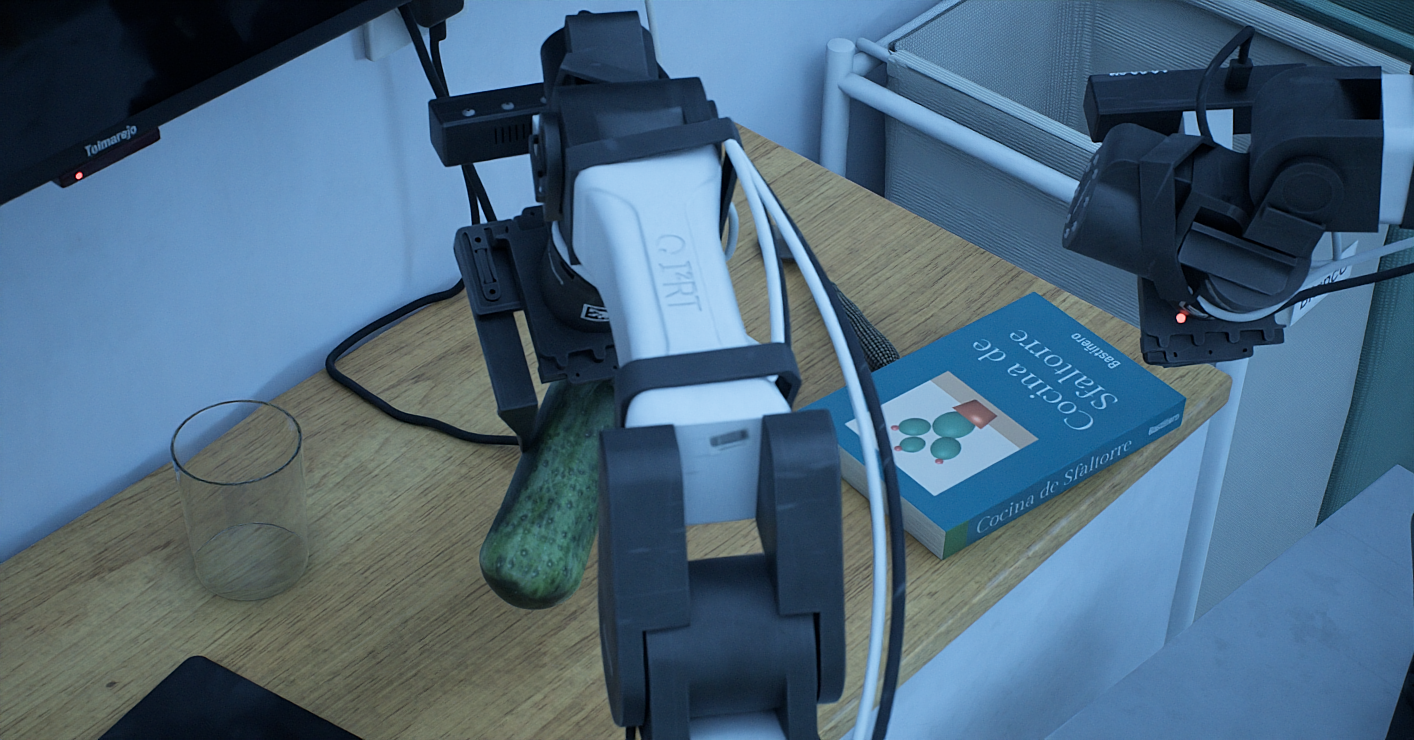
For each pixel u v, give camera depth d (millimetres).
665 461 906
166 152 1408
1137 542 1609
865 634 1400
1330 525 1558
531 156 1105
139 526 1457
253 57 1207
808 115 1928
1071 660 1613
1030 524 1477
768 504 931
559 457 1281
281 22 1210
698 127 1047
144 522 1460
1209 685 1445
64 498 1471
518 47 1612
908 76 1862
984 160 1808
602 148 1044
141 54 1149
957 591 1430
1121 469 1519
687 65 1770
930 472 1475
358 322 1612
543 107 1238
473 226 1256
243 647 1381
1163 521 1629
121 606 1404
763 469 935
